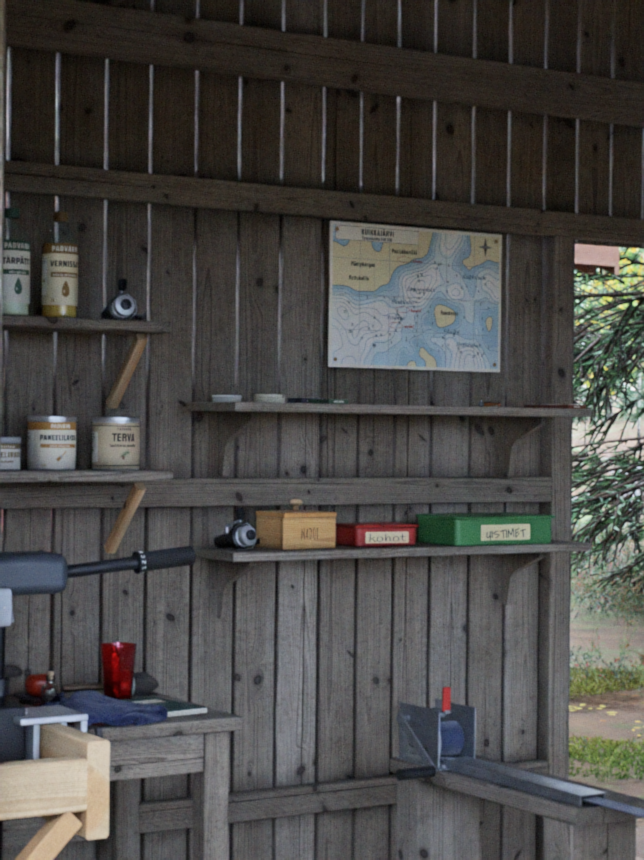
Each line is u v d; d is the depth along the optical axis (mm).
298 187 4777
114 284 4547
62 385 4475
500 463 5180
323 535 4618
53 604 4469
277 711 4801
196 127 4679
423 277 4979
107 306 4368
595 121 5356
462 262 5047
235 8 4724
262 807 4726
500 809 5200
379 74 4872
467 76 5023
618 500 12680
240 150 4741
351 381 4916
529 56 5227
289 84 4810
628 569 15635
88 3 4428
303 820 4843
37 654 4444
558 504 5234
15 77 4408
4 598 3022
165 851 4629
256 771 4767
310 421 4849
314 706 4859
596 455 14322
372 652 4955
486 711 5158
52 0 4379
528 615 5235
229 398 4547
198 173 4671
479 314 5079
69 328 4233
